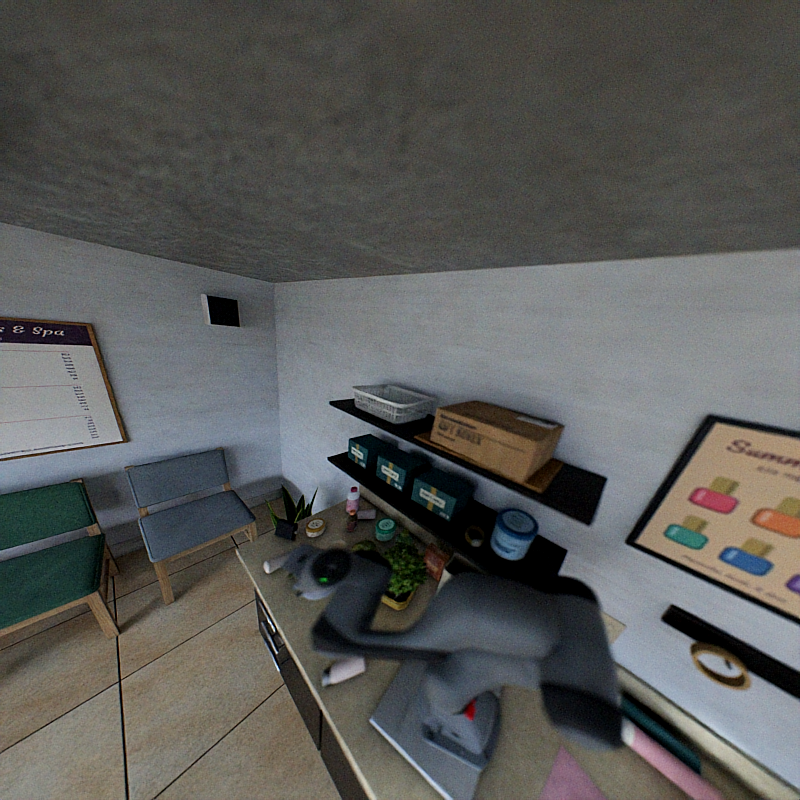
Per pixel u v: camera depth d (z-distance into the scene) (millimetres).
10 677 1075
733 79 199
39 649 1170
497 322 786
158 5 199
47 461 1284
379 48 209
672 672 663
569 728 309
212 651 1239
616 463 656
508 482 588
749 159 269
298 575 534
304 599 875
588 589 447
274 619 808
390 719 620
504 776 567
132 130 350
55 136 386
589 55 195
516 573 673
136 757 925
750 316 478
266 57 228
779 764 566
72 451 1333
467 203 425
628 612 703
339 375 1403
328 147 333
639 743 620
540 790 555
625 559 683
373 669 717
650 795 566
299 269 1146
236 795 877
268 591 886
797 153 255
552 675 352
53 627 1252
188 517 1553
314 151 345
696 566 588
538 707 684
